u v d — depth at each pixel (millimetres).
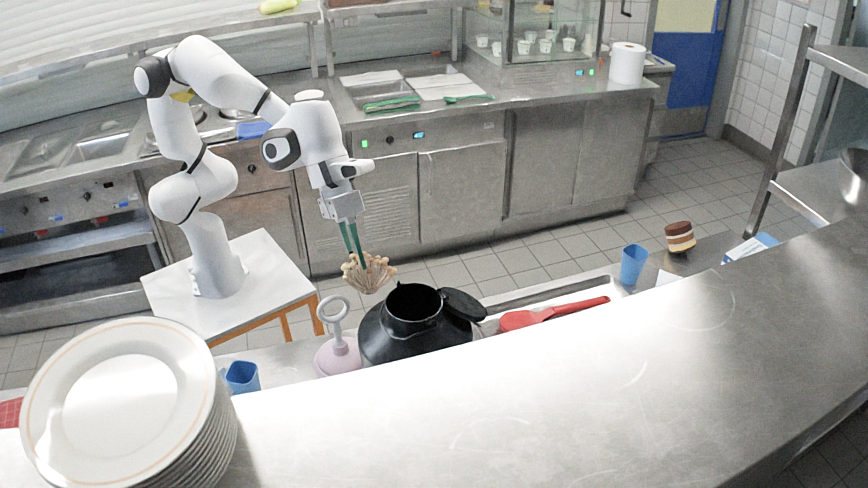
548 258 2920
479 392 655
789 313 741
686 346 703
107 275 2510
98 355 564
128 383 539
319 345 1220
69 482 406
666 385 647
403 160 2509
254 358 1179
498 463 566
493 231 3024
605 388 651
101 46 2152
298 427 608
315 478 549
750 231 1546
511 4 2375
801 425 563
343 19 2421
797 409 585
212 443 511
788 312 744
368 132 2371
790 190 1380
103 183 2059
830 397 592
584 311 774
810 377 627
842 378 616
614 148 2900
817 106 3226
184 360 562
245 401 637
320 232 2576
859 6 2731
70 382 526
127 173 2079
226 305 1425
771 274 826
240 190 2314
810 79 3238
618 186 3074
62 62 2038
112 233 2361
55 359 540
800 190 1380
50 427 463
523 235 3104
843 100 3190
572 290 1362
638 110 2808
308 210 2488
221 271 1419
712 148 4111
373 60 3056
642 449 568
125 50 2133
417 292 915
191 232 1322
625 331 736
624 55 2643
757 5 3547
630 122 2835
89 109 2611
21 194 1907
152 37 2176
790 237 3031
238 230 2421
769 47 3551
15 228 1993
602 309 776
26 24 2218
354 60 3016
